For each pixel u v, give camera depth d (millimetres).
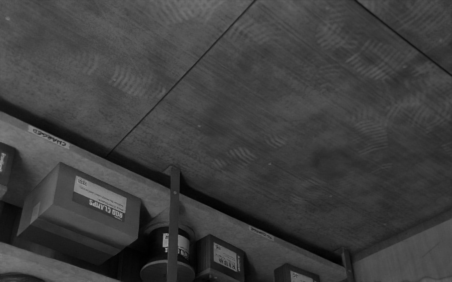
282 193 2039
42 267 1447
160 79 1594
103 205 1743
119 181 1789
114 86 1620
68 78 1600
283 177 1960
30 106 1697
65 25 1456
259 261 2212
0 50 1529
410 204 2086
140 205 1899
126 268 2109
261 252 2152
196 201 1921
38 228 1736
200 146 1828
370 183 1983
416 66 1553
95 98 1661
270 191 2030
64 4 1407
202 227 2009
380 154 1853
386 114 1702
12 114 1727
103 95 1650
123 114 1713
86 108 1696
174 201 1846
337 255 2409
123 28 1457
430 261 2089
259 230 2066
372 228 2226
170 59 1535
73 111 1708
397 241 2249
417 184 1986
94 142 1823
